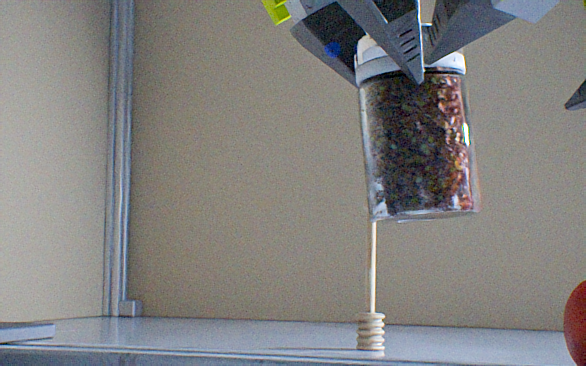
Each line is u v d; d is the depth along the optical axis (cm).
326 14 58.3
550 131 107.2
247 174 119.3
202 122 121.9
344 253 114.2
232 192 119.8
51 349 36.8
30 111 110.7
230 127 120.6
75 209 117.8
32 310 110.3
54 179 114.3
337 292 114.1
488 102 109.8
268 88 119.2
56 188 114.6
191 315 120.3
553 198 106.6
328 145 115.9
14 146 108.1
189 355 34.8
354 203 114.2
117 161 123.4
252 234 118.4
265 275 117.4
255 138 119.3
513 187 108.1
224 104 121.1
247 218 118.8
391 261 112.2
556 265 105.9
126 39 124.7
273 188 117.9
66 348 37.3
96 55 122.5
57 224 114.6
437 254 110.4
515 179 108.1
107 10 124.9
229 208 119.7
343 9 58.6
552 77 107.6
